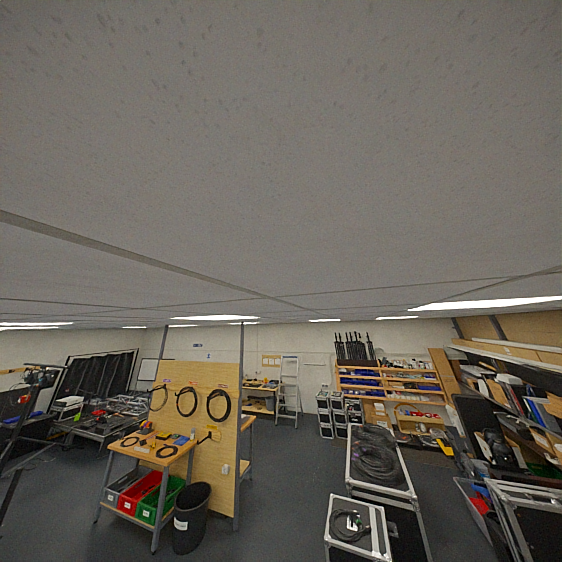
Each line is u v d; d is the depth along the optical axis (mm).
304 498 2244
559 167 113
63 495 2381
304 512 2075
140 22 56
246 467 2538
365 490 1715
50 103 75
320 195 132
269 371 5111
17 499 2342
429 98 77
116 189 121
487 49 63
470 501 1914
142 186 119
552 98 78
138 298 541
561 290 624
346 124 86
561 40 62
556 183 127
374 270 322
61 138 88
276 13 55
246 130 87
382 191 130
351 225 173
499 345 2595
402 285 457
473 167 112
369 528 1377
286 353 5131
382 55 64
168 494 2140
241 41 60
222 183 118
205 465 2227
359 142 94
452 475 2517
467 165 110
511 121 86
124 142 91
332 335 4888
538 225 183
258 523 1973
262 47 61
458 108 80
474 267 321
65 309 749
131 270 287
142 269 284
